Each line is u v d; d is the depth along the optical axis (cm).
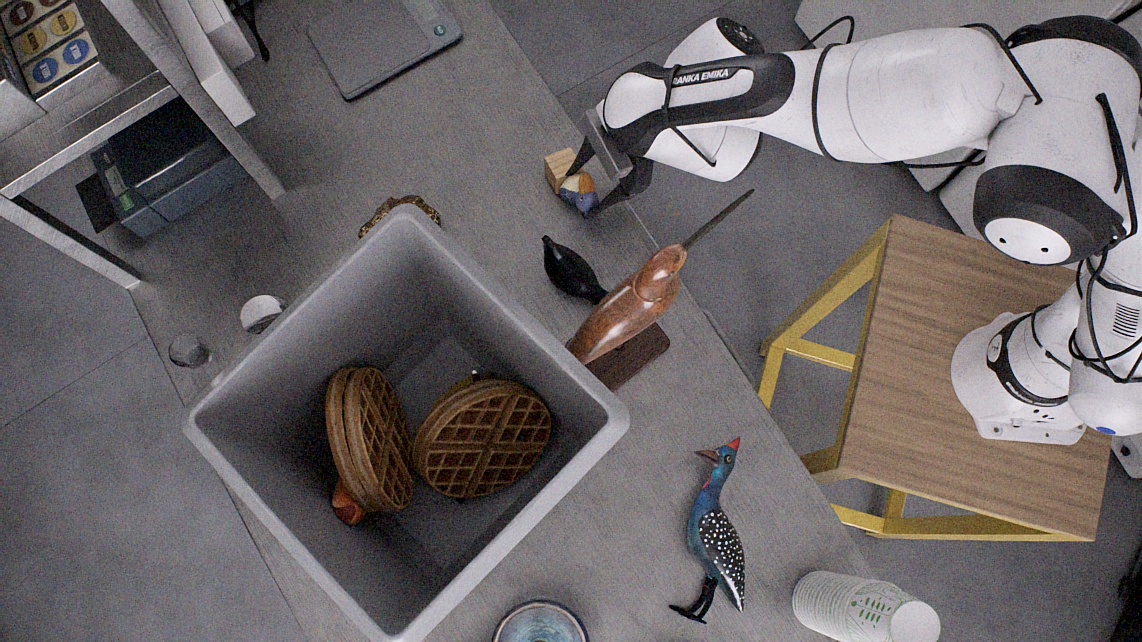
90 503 205.3
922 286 122.1
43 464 207.5
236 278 123.9
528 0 236.9
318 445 115.1
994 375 109.4
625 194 113.6
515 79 131.0
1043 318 98.3
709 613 113.0
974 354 114.6
